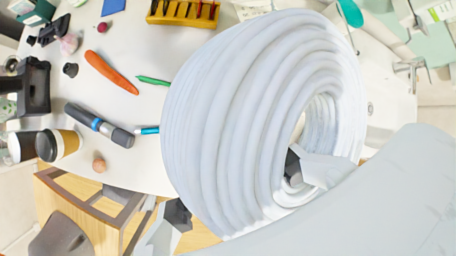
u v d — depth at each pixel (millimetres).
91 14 269
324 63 74
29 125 247
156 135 305
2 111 152
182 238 1168
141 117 300
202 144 56
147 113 301
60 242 244
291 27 62
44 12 203
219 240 1210
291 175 83
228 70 55
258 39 56
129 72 293
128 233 1101
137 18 289
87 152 283
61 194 349
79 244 305
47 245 196
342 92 94
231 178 62
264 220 74
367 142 524
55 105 265
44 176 356
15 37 377
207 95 53
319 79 76
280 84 61
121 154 295
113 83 289
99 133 287
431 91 556
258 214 71
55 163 267
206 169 56
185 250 1173
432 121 755
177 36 304
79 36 268
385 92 569
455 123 483
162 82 295
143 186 303
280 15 61
